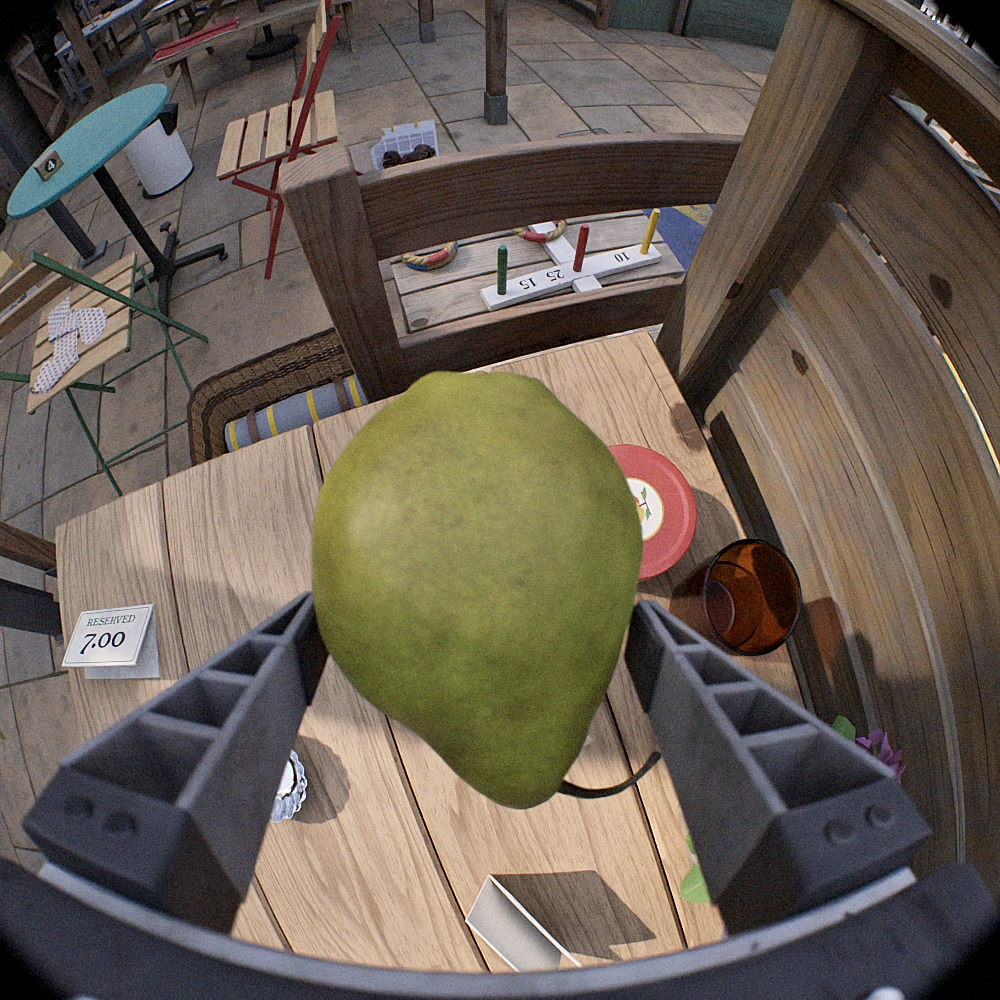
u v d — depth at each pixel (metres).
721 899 0.051
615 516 0.089
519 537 0.077
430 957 0.304
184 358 1.415
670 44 2.223
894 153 0.213
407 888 0.327
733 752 0.059
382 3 2.496
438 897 0.325
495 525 0.076
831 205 0.308
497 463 0.081
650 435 0.446
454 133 1.756
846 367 0.363
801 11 0.171
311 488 0.430
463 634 0.074
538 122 1.788
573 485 0.084
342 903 0.320
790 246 0.364
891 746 0.377
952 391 0.255
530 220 0.439
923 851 0.301
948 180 0.180
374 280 0.444
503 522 0.077
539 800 0.089
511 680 0.079
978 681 0.258
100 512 0.423
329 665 0.385
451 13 2.337
